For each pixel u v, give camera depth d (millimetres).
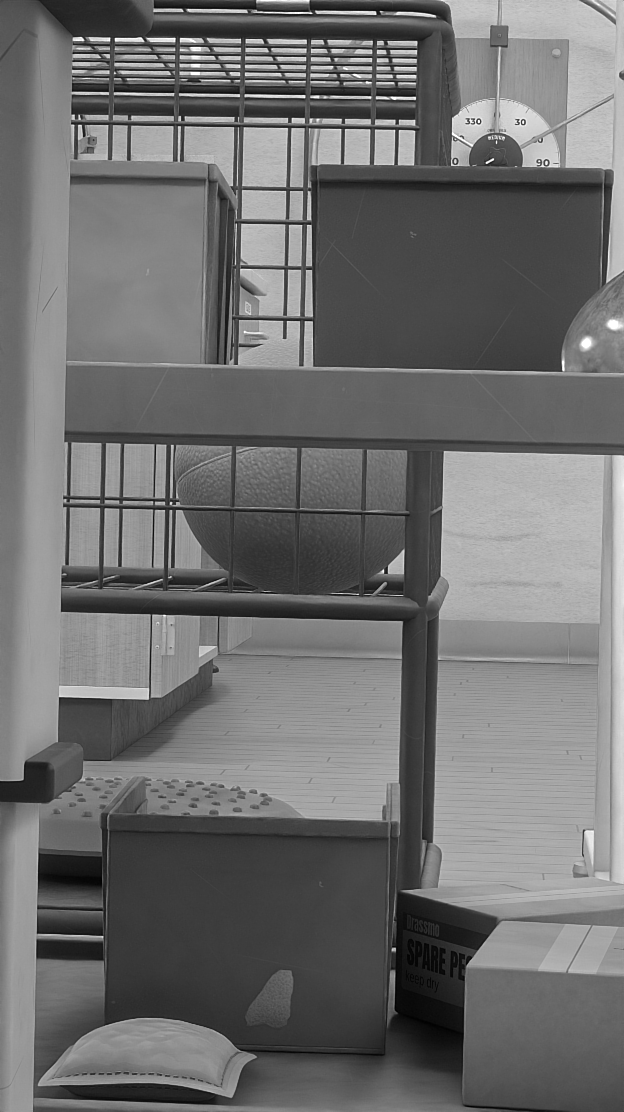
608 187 1433
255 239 6770
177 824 1447
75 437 1382
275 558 2217
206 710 5222
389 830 1444
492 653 6757
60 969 1677
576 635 6743
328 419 1257
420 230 1436
